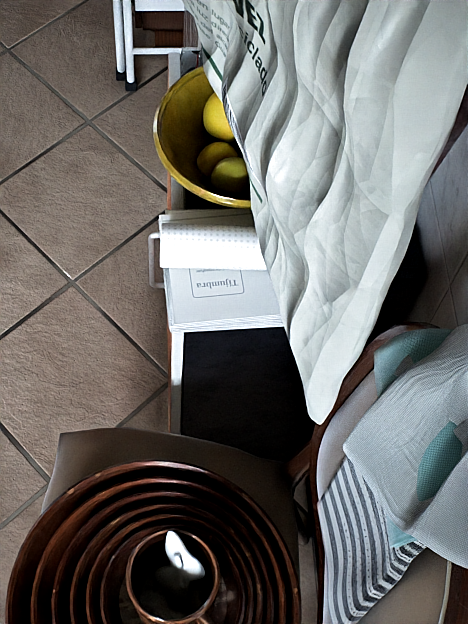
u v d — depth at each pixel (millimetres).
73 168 2173
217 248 1096
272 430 1636
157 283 1873
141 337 1954
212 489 1264
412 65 441
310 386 693
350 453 860
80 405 1876
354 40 462
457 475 770
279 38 539
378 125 475
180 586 1117
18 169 2172
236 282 1129
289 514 1335
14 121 2242
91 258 2050
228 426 1614
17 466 1812
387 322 1269
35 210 2113
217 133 1206
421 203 1193
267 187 606
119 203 2124
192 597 1212
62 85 2300
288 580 1221
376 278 556
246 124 638
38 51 2356
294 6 500
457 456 798
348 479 1004
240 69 647
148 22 2261
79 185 2149
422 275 1165
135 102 2275
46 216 2105
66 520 1248
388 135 474
